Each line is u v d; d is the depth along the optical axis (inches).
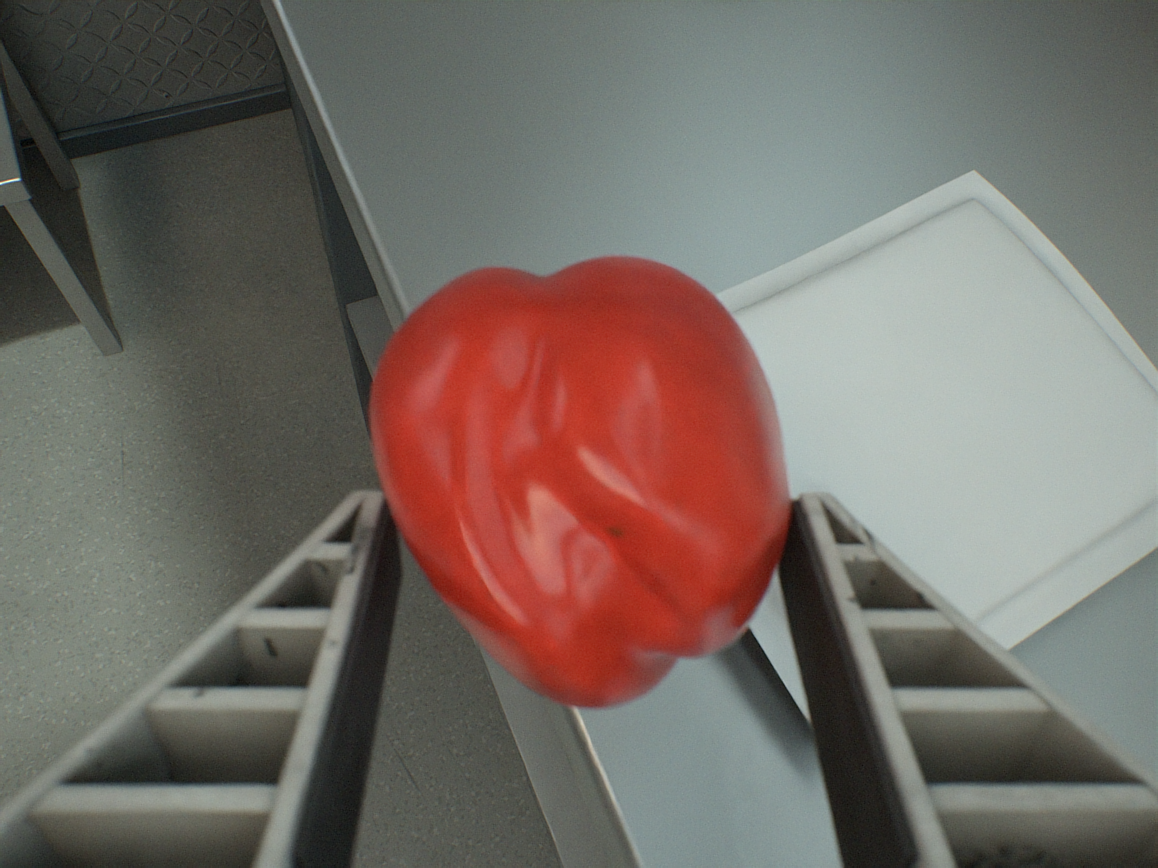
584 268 4.81
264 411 48.06
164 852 3.39
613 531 3.72
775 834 9.09
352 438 47.82
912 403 10.29
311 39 13.42
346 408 48.57
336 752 3.60
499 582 3.66
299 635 4.01
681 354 4.14
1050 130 13.95
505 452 3.88
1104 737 3.53
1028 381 10.57
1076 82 14.50
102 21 48.64
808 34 14.44
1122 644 10.32
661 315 4.34
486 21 13.92
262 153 55.81
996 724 3.70
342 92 13.01
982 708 3.65
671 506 3.65
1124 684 10.11
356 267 34.04
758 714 9.60
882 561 4.37
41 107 49.35
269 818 3.27
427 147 12.69
